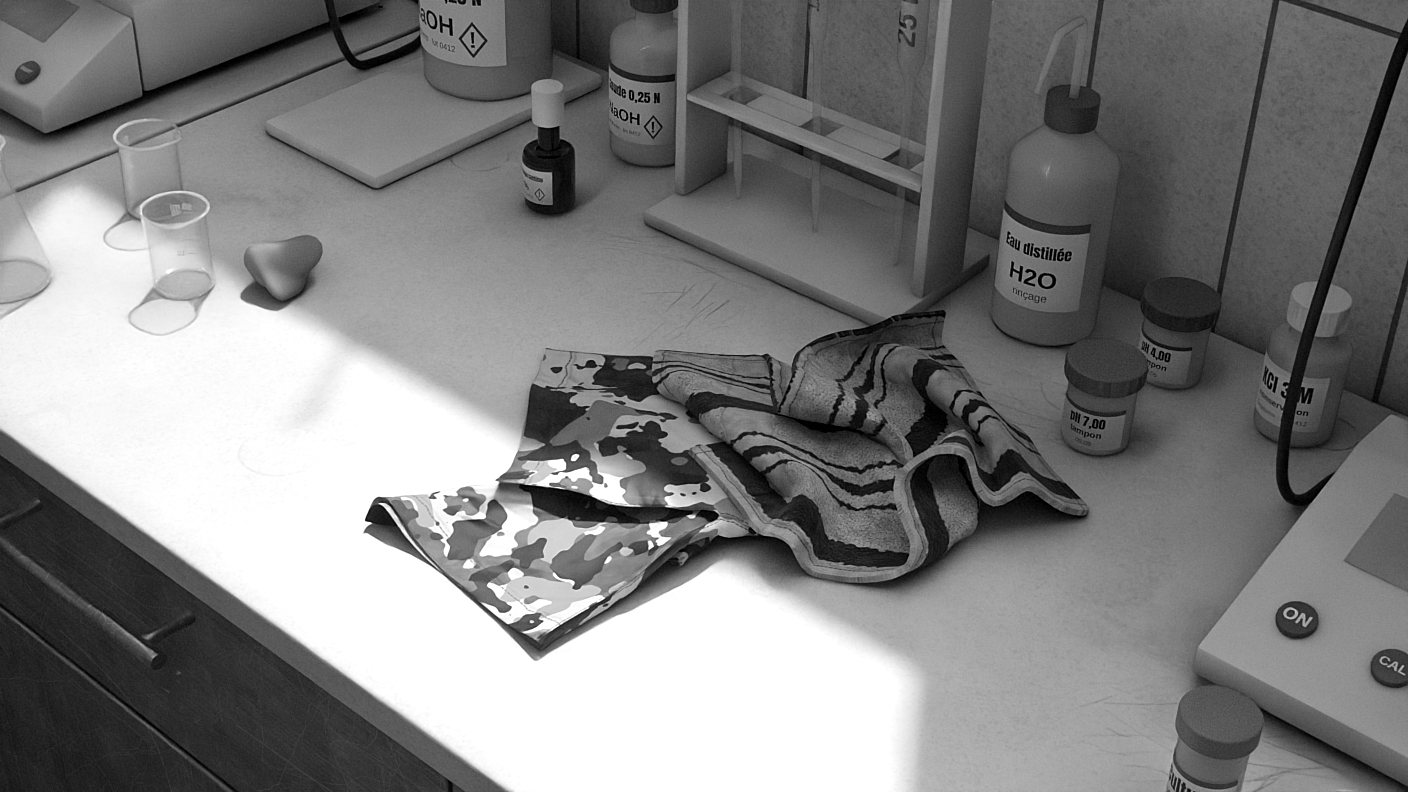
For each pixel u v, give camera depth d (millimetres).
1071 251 1338
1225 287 1389
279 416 1298
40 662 1463
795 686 1108
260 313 1394
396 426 1293
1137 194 1406
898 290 1416
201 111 1632
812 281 1422
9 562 1424
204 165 1560
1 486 1377
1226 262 1380
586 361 1353
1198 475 1271
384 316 1395
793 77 1576
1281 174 1323
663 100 1538
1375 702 1063
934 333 1374
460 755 1061
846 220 1492
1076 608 1166
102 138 1591
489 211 1514
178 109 1633
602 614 1152
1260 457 1288
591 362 1352
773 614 1156
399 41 1744
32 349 1353
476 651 1125
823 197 1519
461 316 1398
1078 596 1175
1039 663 1128
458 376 1339
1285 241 1342
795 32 1555
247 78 1681
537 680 1107
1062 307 1362
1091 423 1270
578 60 1722
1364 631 1092
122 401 1308
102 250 1456
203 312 1394
